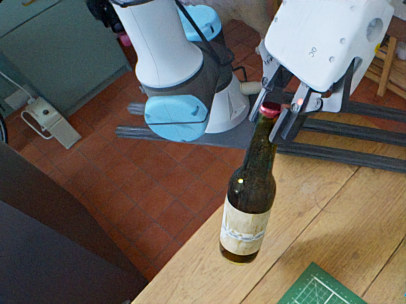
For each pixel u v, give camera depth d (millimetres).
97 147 1636
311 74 270
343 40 245
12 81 1576
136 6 271
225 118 572
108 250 1174
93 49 1543
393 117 657
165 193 1562
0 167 765
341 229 572
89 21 1433
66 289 931
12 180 770
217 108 550
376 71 1842
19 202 688
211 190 1582
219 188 1588
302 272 542
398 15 1468
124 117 1715
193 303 512
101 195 1537
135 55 1903
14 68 1404
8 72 1558
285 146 599
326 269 546
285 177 600
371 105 649
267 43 289
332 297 527
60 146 1627
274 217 572
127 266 1248
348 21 236
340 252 558
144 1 268
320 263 549
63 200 1152
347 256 556
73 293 970
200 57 375
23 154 1597
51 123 1436
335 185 601
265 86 312
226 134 595
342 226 574
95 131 1673
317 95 305
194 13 427
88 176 1570
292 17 262
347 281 542
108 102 1751
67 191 1396
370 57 272
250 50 1951
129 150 1638
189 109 392
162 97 376
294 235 563
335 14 238
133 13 277
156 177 1590
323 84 268
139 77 358
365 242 567
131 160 1618
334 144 633
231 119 581
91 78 1640
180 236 1491
